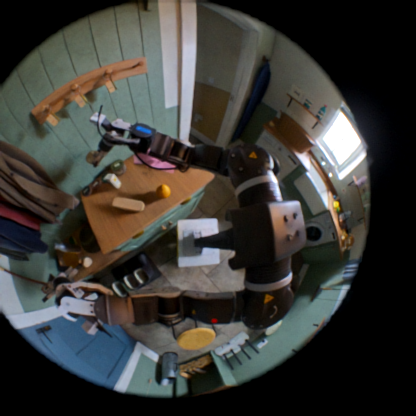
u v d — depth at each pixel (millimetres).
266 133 882
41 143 252
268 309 74
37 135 212
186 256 771
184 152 333
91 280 953
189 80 432
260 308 84
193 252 772
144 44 157
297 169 715
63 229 728
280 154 869
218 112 1222
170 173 648
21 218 251
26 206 228
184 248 787
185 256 771
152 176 644
